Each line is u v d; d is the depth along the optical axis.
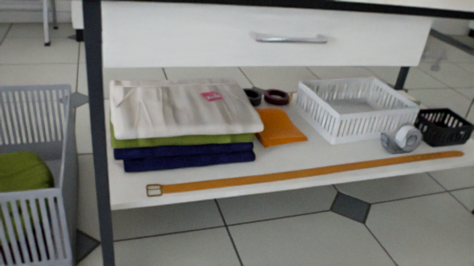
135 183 0.868
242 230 1.065
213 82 1.093
